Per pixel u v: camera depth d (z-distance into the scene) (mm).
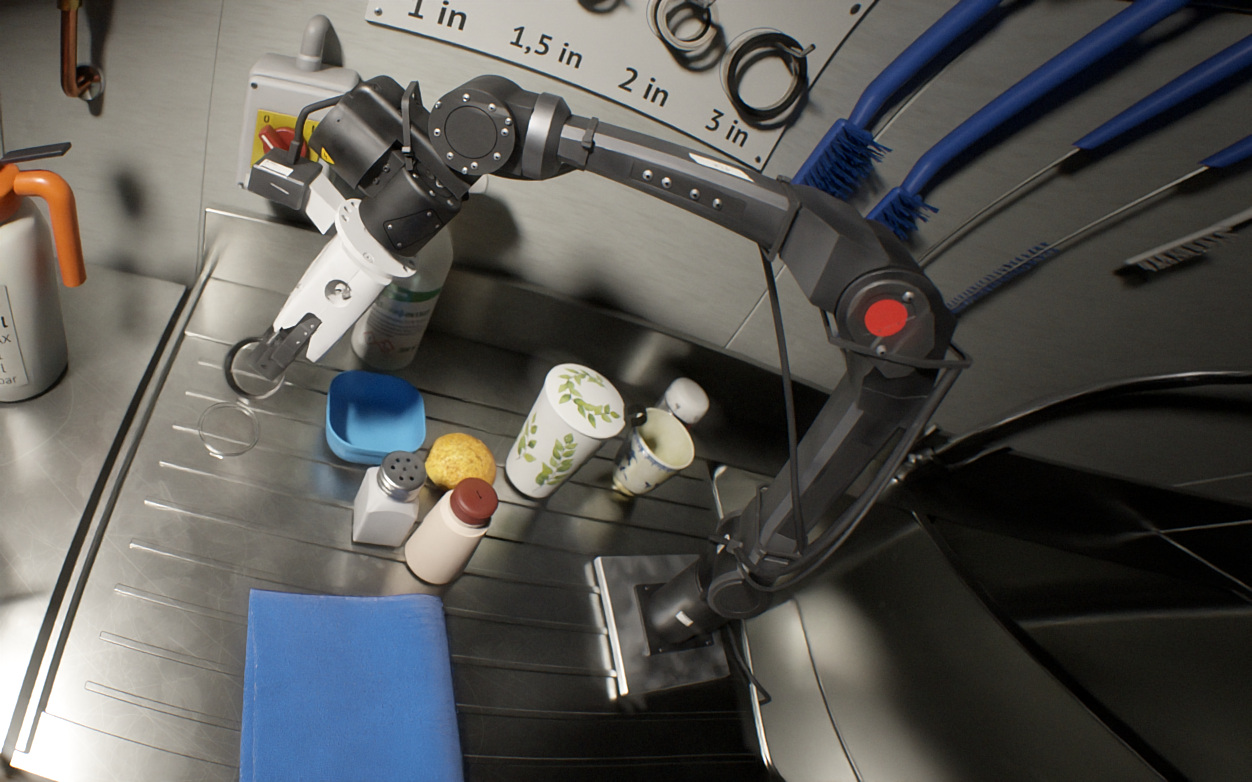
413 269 450
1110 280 564
